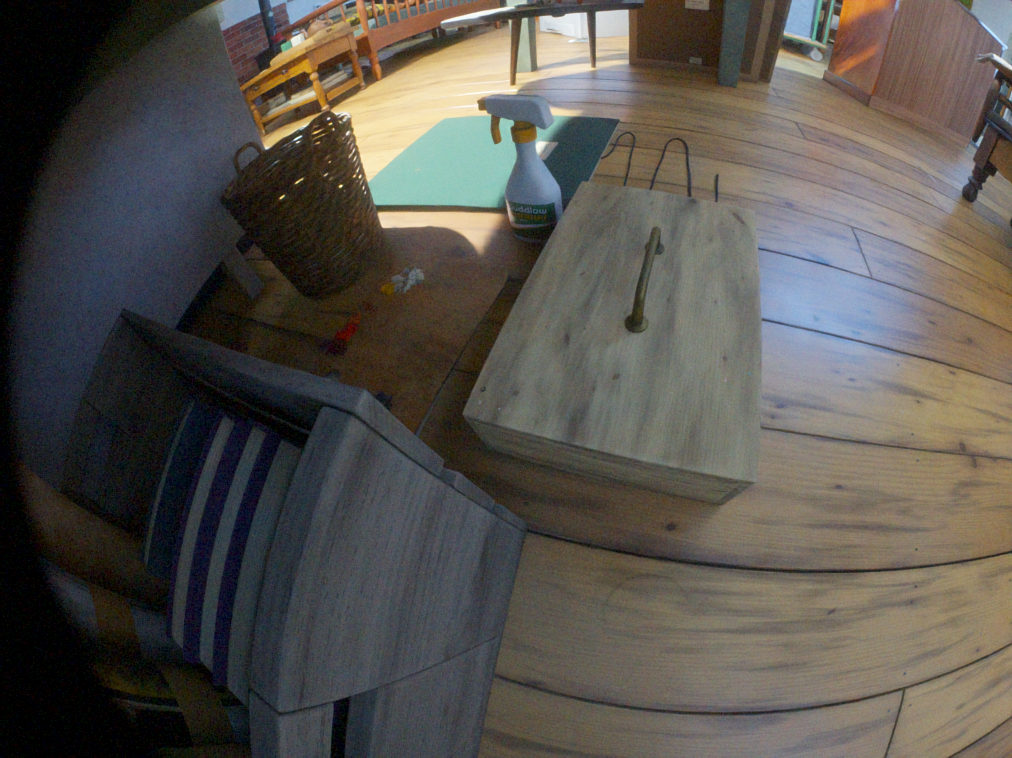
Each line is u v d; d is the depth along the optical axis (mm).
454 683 159
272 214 323
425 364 409
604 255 387
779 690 222
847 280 501
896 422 368
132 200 167
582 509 332
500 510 239
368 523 98
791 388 399
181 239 292
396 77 1491
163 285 274
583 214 430
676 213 432
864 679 209
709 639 260
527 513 329
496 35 2132
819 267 515
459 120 825
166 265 273
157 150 181
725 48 951
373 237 504
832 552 294
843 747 164
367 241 485
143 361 173
